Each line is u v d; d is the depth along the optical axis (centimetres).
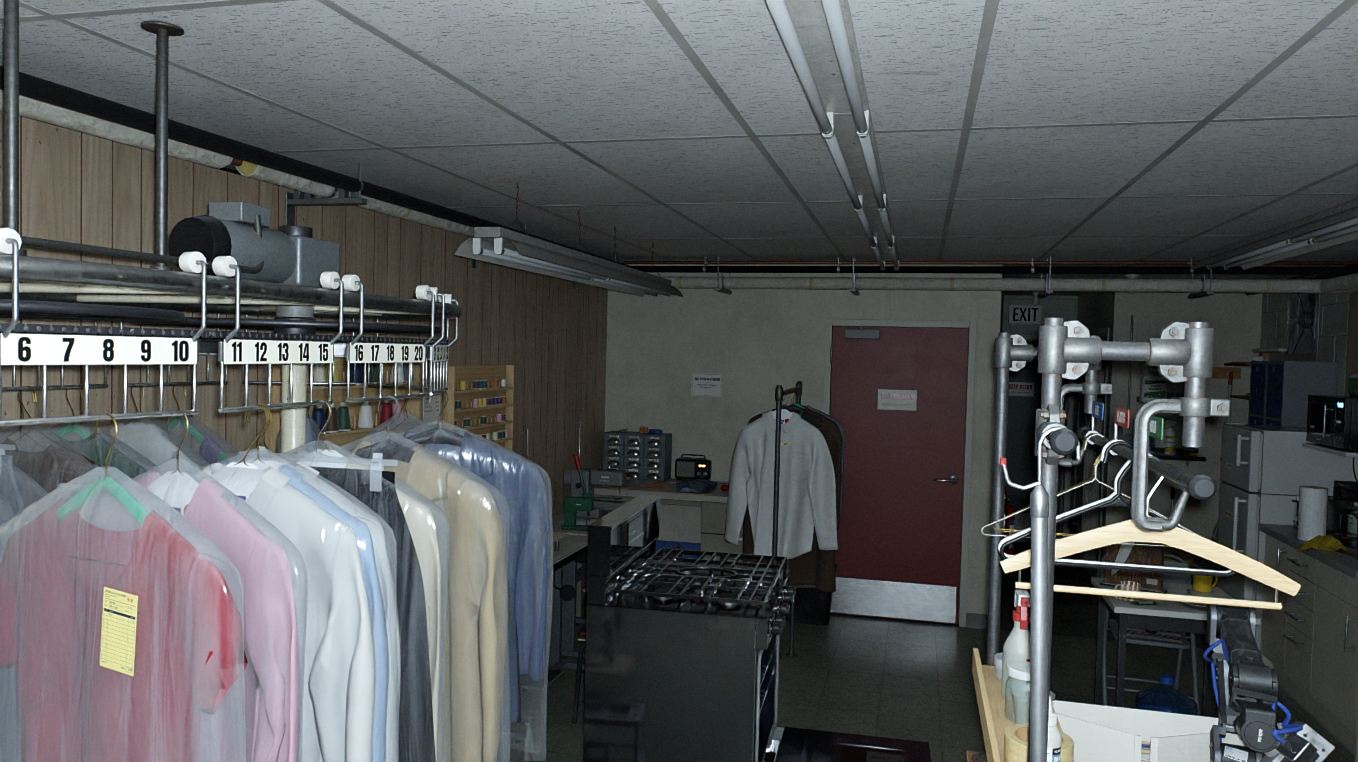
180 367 293.0
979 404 627.1
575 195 392.8
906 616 643.0
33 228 243.1
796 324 656.0
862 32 186.1
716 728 326.7
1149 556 442.8
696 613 327.2
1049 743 149.5
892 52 197.8
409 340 215.8
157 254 185.9
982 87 222.4
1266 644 534.2
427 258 437.0
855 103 202.2
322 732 157.2
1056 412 129.5
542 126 272.7
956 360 630.3
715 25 184.6
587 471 589.2
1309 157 287.4
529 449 559.6
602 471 588.4
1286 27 178.1
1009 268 583.1
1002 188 352.2
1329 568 456.8
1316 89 216.5
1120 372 743.3
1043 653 125.6
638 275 508.4
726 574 384.1
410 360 214.9
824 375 652.0
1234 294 721.7
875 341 643.2
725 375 669.6
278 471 160.6
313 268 231.6
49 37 201.9
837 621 639.2
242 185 317.0
